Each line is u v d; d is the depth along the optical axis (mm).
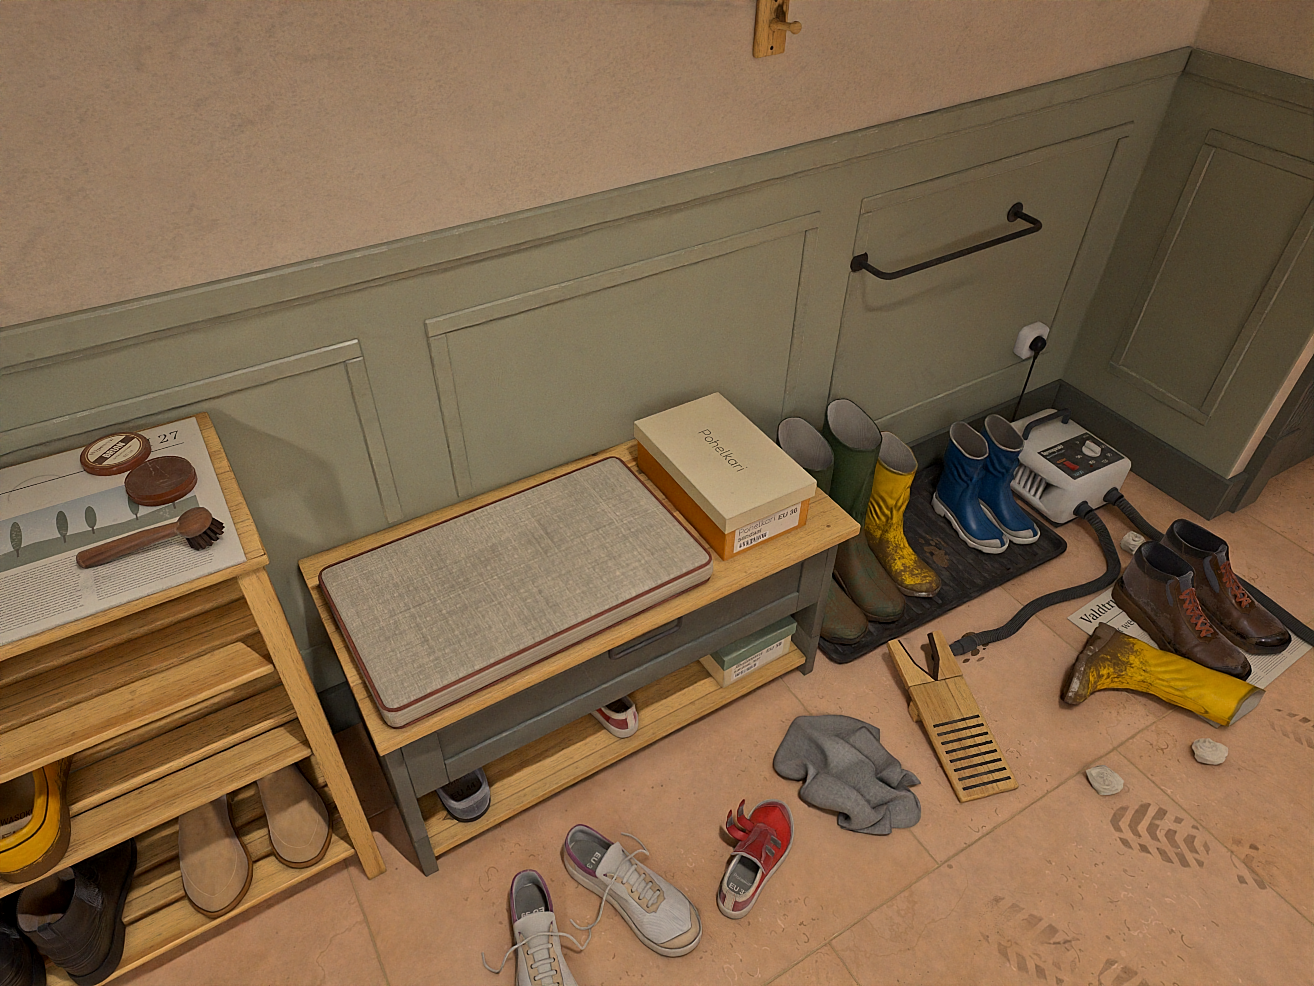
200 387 1254
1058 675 1925
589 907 1551
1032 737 1811
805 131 1553
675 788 1717
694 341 1706
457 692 1288
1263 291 1998
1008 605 2068
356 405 1399
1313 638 1977
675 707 1778
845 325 1902
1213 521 2284
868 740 1766
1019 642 1989
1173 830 1672
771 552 1542
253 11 1040
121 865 1462
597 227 1435
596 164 1378
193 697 1149
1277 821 1690
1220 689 1799
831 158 1598
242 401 1304
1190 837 1663
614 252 1490
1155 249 2178
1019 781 1739
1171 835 1665
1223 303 2085
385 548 1468
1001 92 1749
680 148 1441
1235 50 1896
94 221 1080
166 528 1033
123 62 1007
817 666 1933
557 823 1663
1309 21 1774
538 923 1437
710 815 1677
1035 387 2496
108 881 1418
